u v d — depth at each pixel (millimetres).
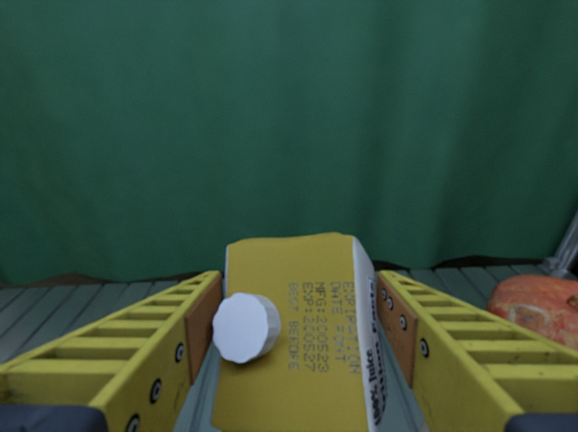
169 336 68
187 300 85
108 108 420
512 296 384
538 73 429
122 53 395
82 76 398
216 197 505
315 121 448
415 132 461
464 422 54
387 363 406
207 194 504
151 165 473
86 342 64
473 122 441
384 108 446
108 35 382
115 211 499
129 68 404
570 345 316
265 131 438
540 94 443
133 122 437
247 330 87
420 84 429
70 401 55
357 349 87
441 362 62
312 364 88
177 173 483
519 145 484
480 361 59
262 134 440
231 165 464
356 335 89
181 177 486
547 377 51
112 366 55
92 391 55
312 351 89
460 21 377
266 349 88
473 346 60
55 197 501
